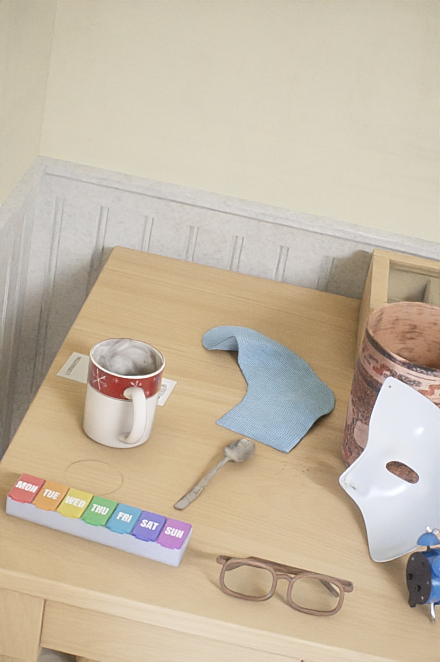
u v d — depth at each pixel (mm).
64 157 1971
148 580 1384
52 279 2061
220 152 1930
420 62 1825
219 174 1946
